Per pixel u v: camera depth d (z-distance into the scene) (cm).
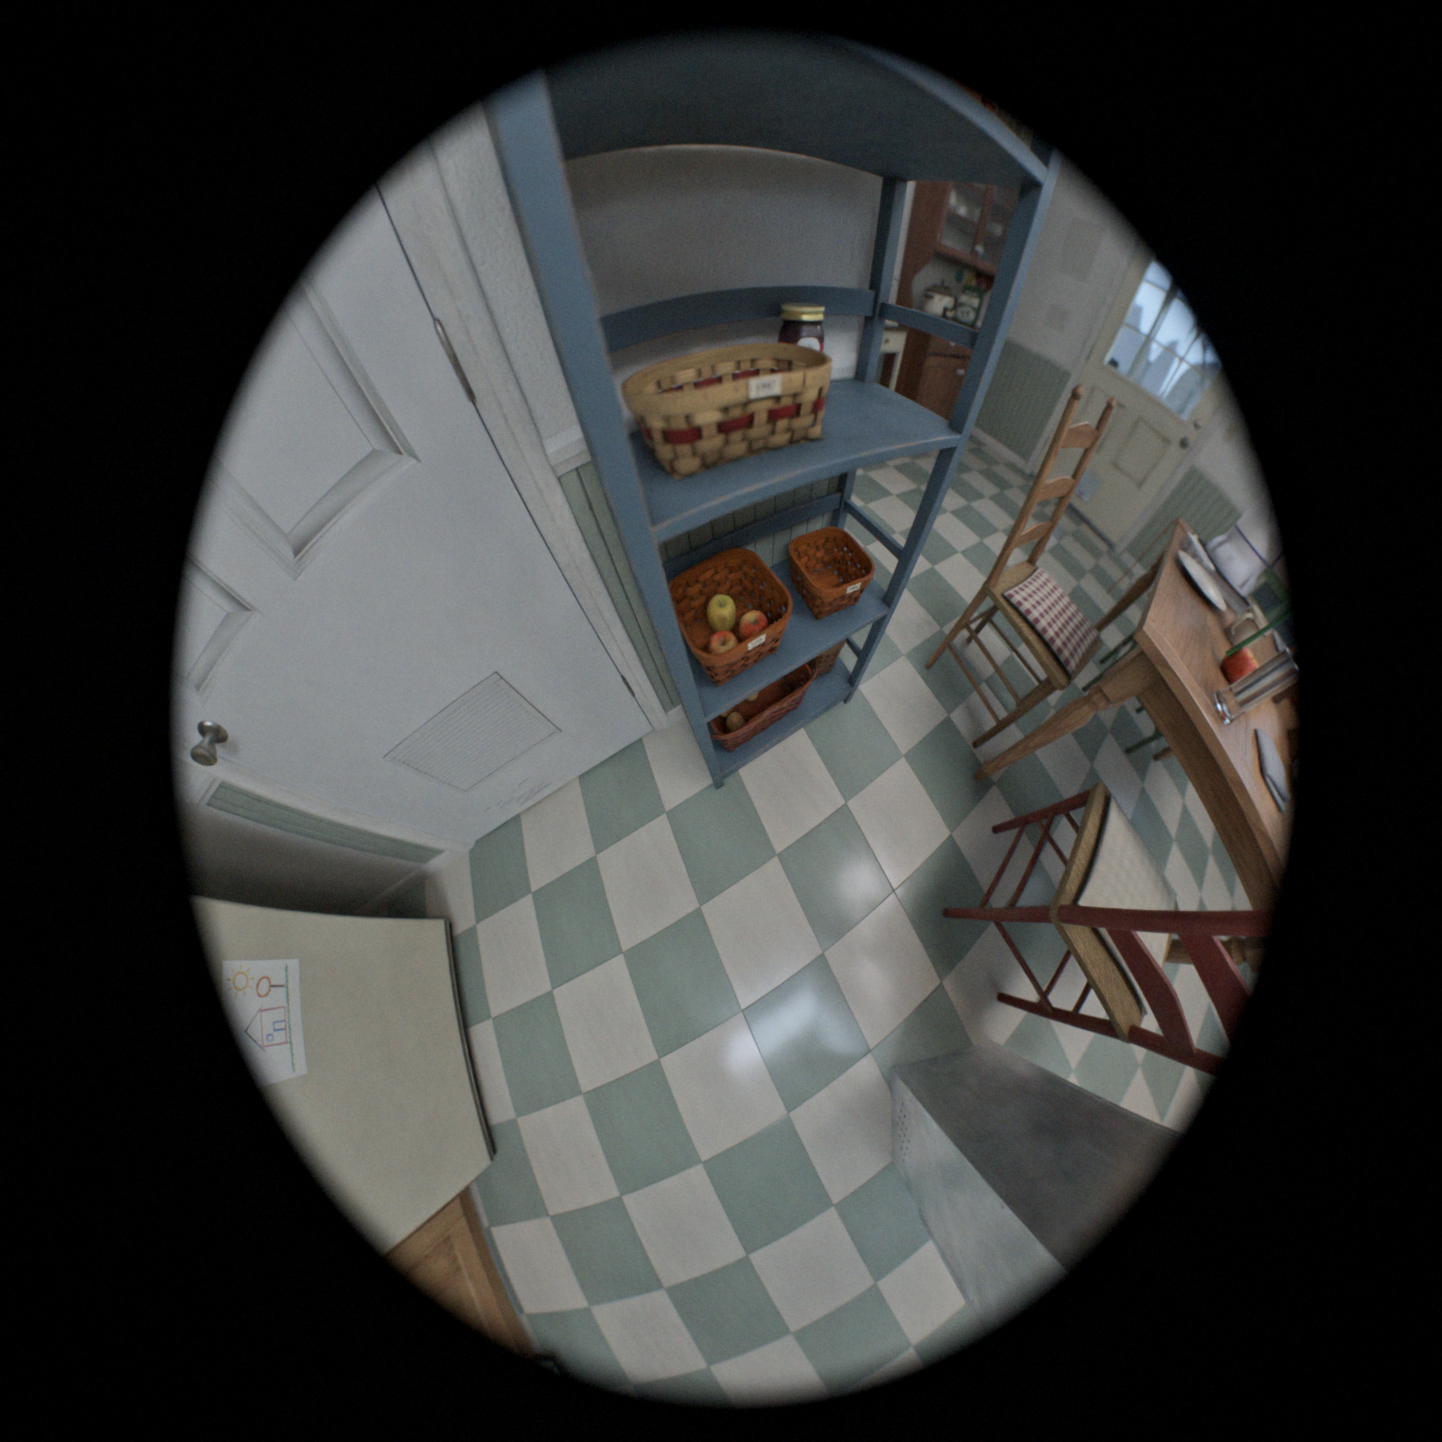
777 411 29.4
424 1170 33.0
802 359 34.3
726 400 25.9
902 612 132.3
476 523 38.7
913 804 96.4
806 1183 53.1
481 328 22.1
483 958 81.7
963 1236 23.6
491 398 28.4
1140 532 131.4
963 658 119.8
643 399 25.8
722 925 86.0
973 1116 39.2
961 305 143.2
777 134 15.3
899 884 86.4
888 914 83.1
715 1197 52.7
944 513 167.8
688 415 26.7
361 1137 25.3
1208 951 14.2
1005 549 68.5
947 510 169.4
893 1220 44.7
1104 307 84.7
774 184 23.1
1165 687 34.1
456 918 87.1
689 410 26.0
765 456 33.7
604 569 58.8
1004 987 68.3
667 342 35.4
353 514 25.6
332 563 26.5
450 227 13.1
